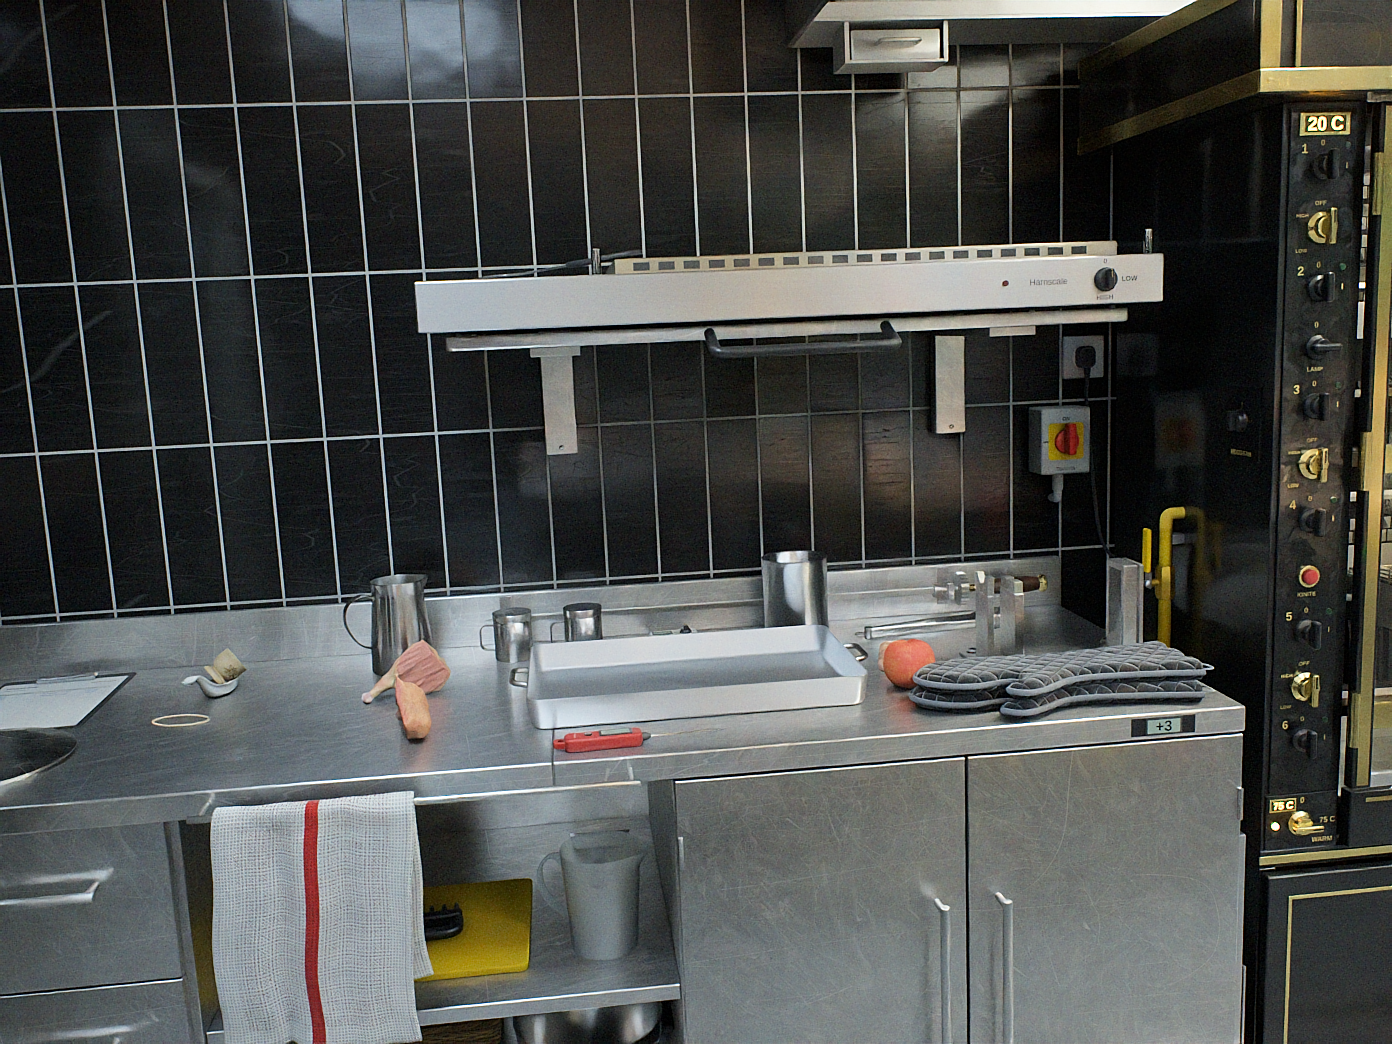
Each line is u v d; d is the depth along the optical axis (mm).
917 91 2283
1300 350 1841
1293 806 1954
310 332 2218
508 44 2184
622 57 2210
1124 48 2088
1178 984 1840
